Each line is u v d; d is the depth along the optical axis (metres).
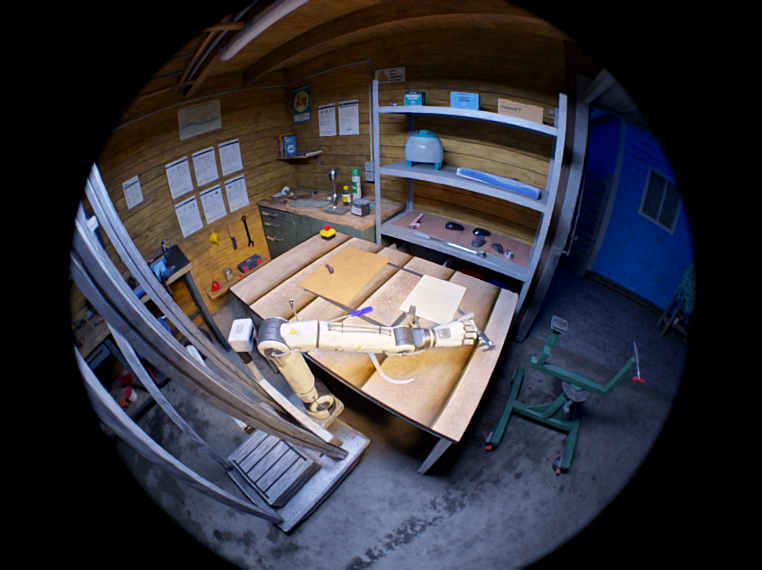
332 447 0.860
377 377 0.776
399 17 0.610
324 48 1.237
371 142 1.701
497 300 1.058
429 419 0.649
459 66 1.011
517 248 1.383
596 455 0.891
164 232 1.425
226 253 2.091
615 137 1.446
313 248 1.454
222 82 1.203
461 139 1.341
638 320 1.825
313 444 0.721
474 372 0.772
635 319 1.848
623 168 1.508
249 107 1.586
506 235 1.527
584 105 0.690
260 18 0.382
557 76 0.700
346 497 0.979
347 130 1.759
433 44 0.974
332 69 1.424
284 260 1.358
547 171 1.118
